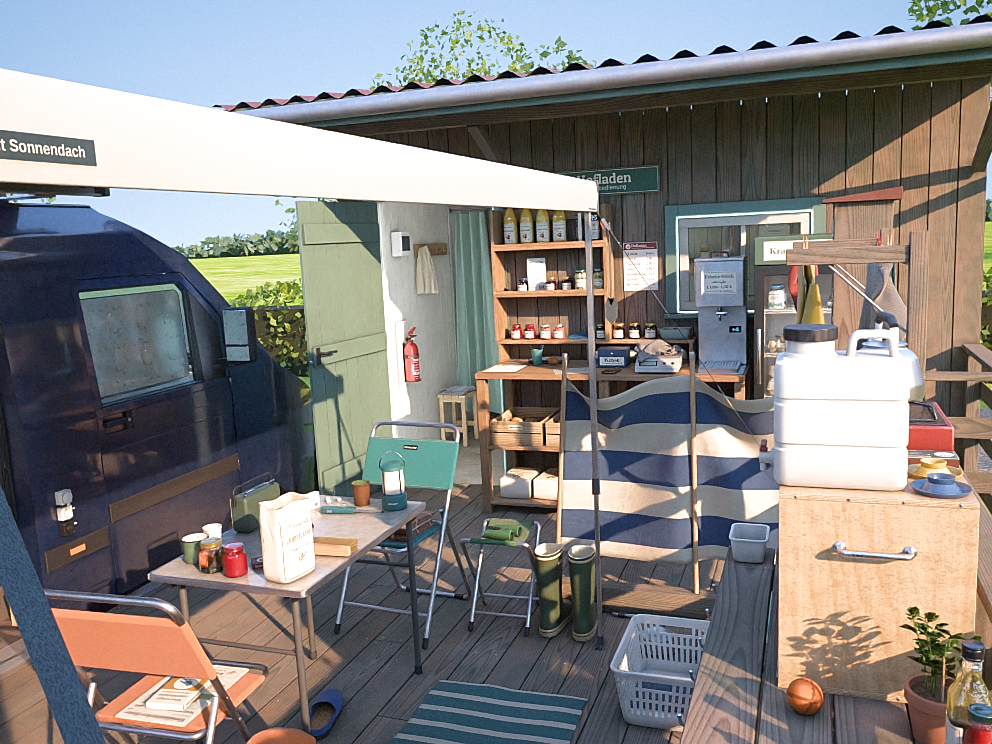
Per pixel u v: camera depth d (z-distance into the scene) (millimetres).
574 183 3073
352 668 3546
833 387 1609
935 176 4837
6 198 3949
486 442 5382
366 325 5900
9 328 3800
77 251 4232
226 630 3956
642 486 3910
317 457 5469
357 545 2908
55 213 4210
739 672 1767
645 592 3870
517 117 4730
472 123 4822
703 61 3958
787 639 1681
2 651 3852
